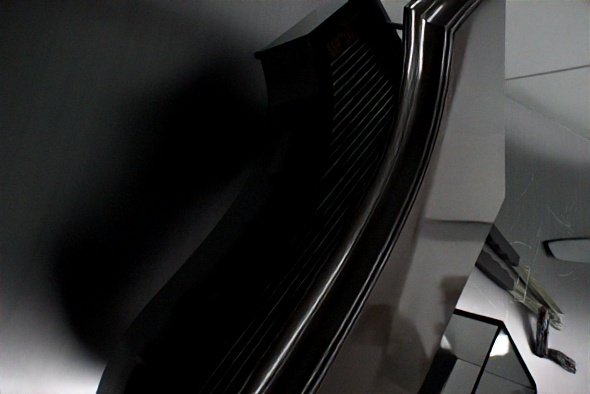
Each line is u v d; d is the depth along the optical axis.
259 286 0.176
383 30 0.230
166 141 0.256
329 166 0.210
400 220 0.146
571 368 0.566
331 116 0.198
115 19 0.245
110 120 0.238
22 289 0.208
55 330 0.214
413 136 0.154
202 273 0.173
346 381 0.132
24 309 0.208
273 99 0.221
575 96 0.580
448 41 0.150
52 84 0.222
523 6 0.374
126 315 0.234
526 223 0.548
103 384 0.162
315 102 0.196
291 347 0.120
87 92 0.232
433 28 0.148
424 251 0.167
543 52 0.459
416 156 0.153
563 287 0.597
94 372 0.223
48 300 0.213
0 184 0.206
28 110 0.215
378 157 0.148
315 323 0.126
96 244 0.228
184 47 0.269
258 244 0.167
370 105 0.234
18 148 0.211
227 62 0.288
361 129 0.228
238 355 0.165
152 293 0.243
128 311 0.235
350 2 0.215
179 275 0.182
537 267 0.554
